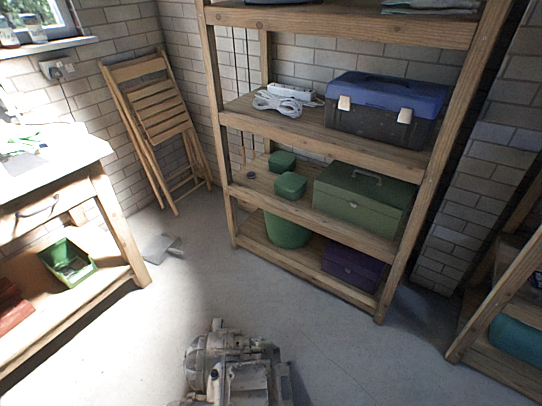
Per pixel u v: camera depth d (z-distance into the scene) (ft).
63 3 5.049
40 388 4.422
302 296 5.511
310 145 3.880
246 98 4.959
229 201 5.615
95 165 4.104
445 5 2.706
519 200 4.066
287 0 3.365
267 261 6.169
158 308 5.380
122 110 6.003
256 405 3.435
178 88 6.708
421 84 3.533
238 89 5.764
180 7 5.800
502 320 4.145
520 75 3.278
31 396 4.348
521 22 3.071
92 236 5.820
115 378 4.488
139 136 6.133
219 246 6.520
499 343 4.260
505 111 3.513
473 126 4.058
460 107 2.701
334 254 5.078
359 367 4.527
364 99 3.514
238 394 3.511
